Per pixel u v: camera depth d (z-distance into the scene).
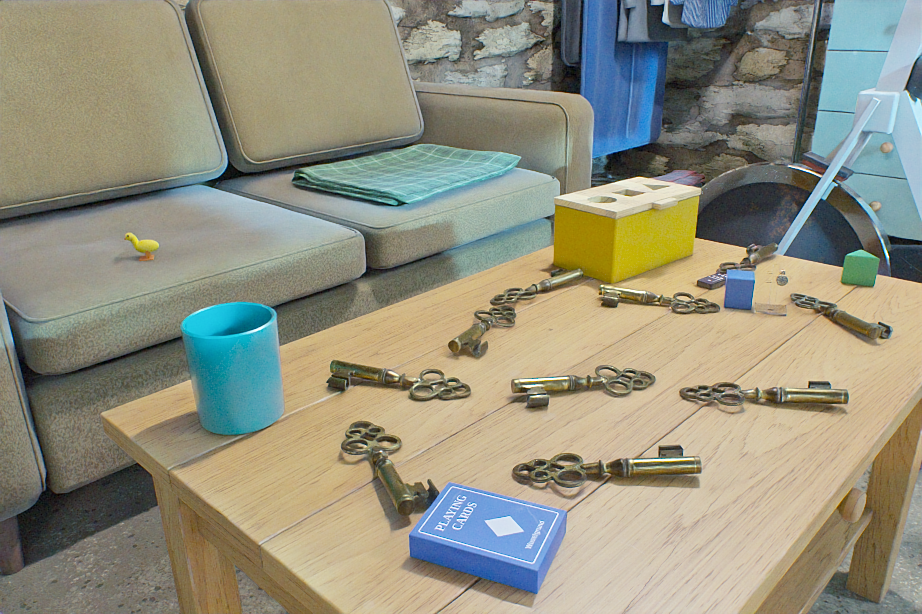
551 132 1.858
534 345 0.826
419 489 0.562
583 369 0.770
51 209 1.486
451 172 1.737
